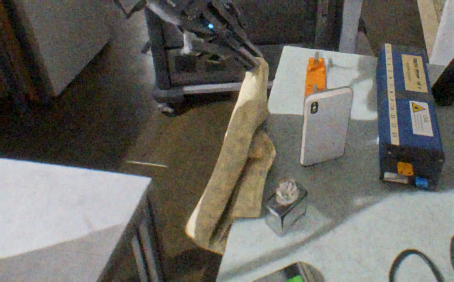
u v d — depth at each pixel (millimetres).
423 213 607
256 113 600
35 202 735
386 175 627
